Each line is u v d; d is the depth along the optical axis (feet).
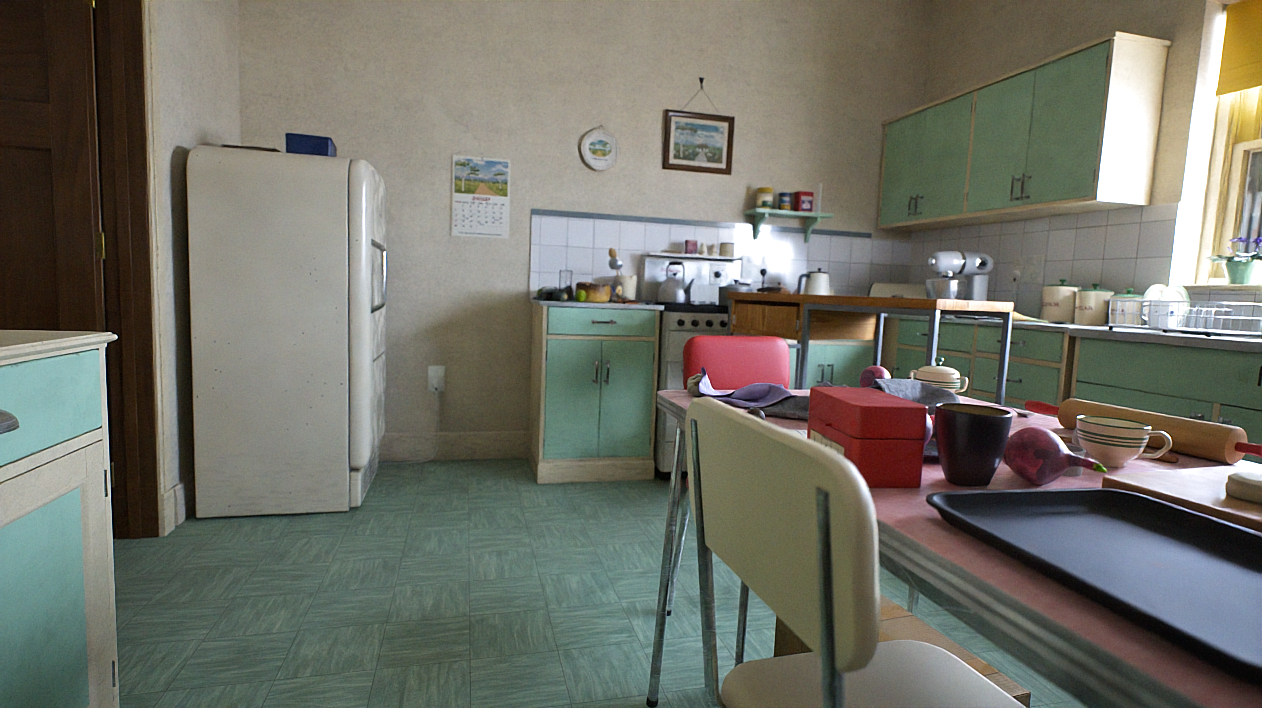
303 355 8.390
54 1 6.808
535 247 11.645
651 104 11.930
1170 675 1.312
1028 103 9.754
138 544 7.504
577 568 7.349
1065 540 2.030
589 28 11.502
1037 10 10.730
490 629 5.976
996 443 2.510
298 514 8.655
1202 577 1.790
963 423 2.521
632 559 7.657
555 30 11.358
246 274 8.123
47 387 3.263
